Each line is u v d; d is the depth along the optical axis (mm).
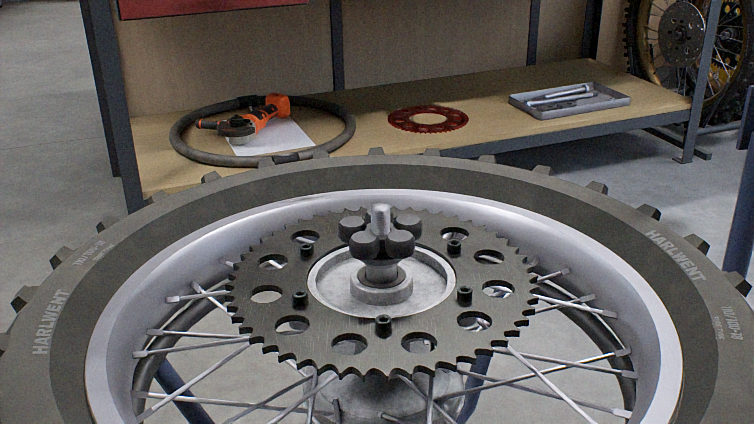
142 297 668
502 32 2888
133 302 654
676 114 2491
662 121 2482
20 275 1997
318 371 509
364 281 608
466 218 813
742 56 2505
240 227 781
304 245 649
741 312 579
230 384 1582
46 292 620
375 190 844
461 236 821
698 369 545
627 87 2670
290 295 591
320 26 2616
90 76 3692
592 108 2431
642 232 699
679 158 2611
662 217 2234
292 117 2443
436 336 539
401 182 853
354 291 608
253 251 656
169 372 699
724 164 2582
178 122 2322
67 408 508
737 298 599
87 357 579
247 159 2055
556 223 765
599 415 1478
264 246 663
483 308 570
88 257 672
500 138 2280
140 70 2458
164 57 2469
